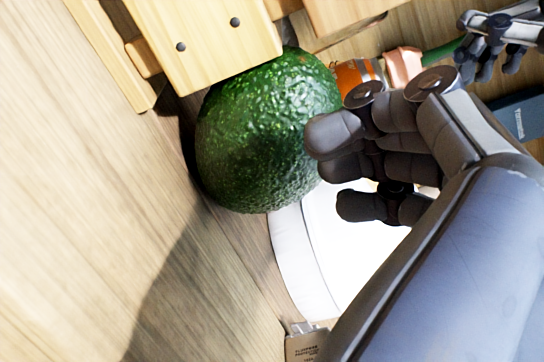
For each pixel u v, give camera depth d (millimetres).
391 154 155
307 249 307
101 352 125
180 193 207
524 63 547
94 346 123
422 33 534
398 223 169
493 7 515
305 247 308
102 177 154
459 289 64
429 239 72
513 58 382
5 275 105
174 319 166
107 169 158
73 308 121
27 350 116
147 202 176
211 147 196
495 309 64
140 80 189
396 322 63
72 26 168
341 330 67
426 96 106
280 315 283
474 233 69
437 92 105
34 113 132
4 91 124
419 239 73
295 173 191
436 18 524
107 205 151
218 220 241
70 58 160
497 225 69
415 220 160
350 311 70
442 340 61
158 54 174
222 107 188
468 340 61
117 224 153
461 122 94
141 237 164
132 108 191
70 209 133
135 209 166
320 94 182
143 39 180
